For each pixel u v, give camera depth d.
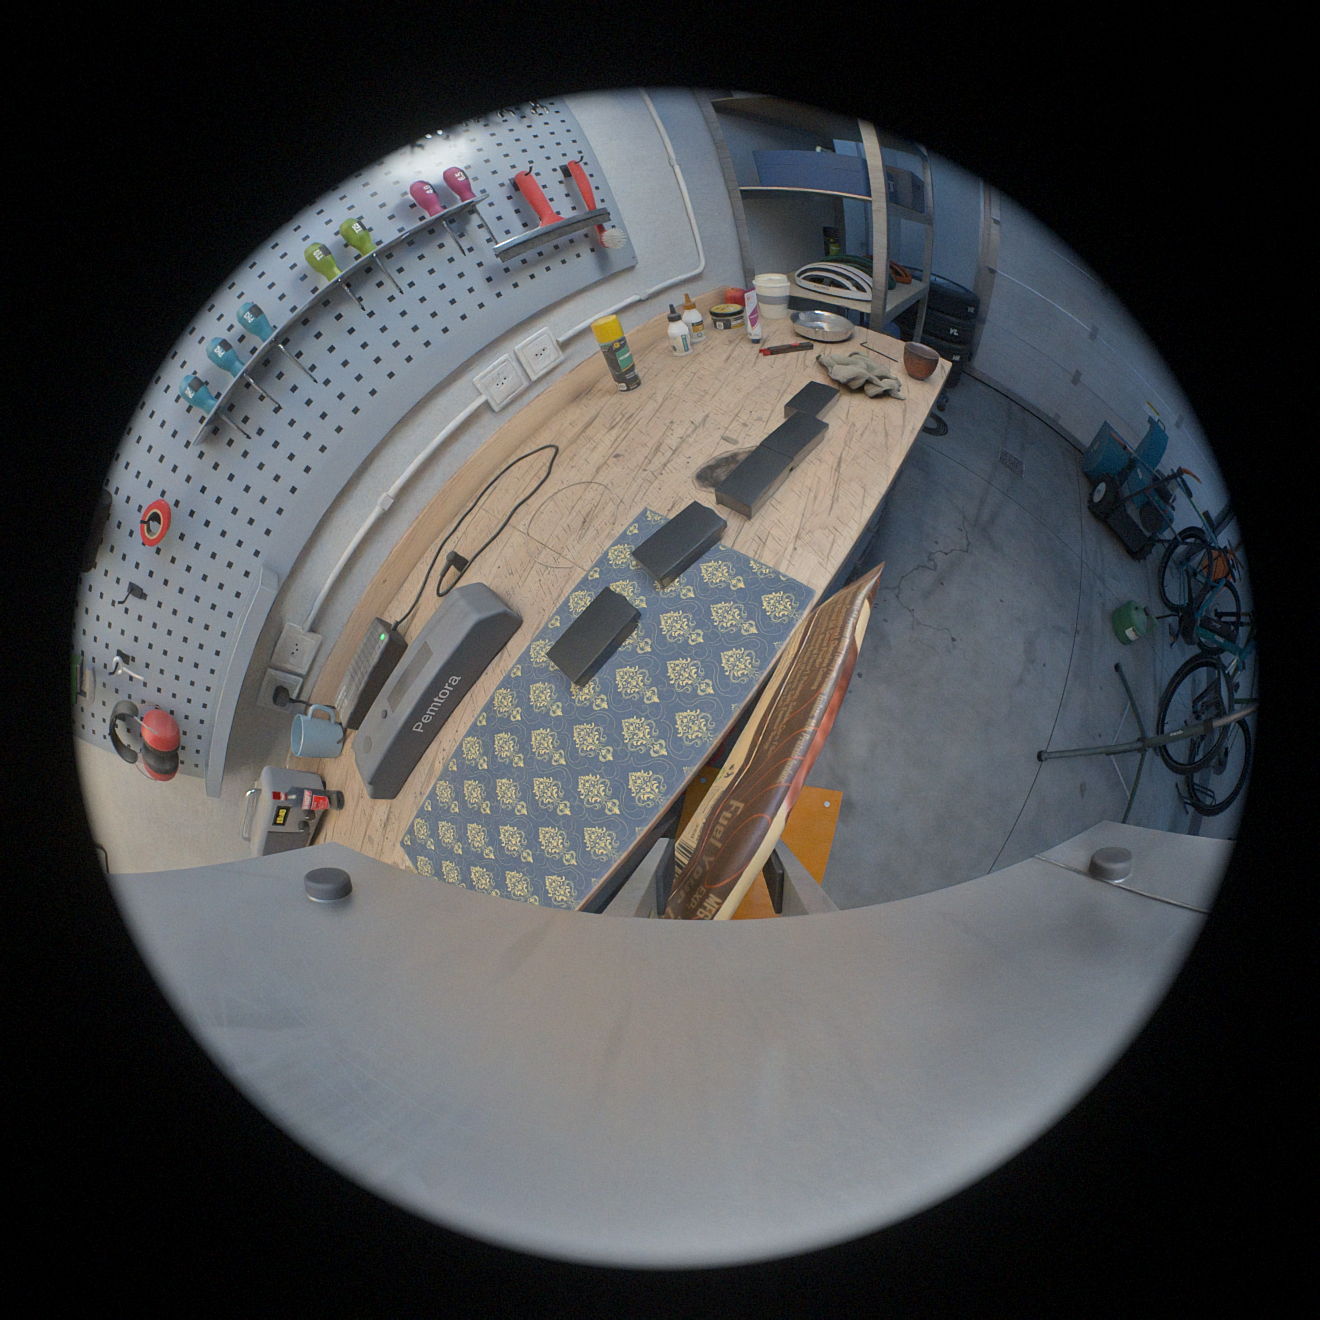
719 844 0.105
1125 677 0.715
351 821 0.459
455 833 0.401
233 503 0.203
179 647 0.187
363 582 0.501
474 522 0.550
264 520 0.268
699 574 0.412
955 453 1.297
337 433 0.298
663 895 0.091
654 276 0.472
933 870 0.930
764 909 0.478
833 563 0.380
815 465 0.421
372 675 0.466
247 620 0.270
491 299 0.318
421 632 0.410
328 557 0.415
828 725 0.110
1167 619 0.627
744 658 0.375
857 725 1.141
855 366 0.420
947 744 1.035
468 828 0.399
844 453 0.417
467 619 0.392
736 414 0.480
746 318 0.589
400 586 0.561
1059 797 0.818
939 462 1.307
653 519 0.450
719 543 0.418
